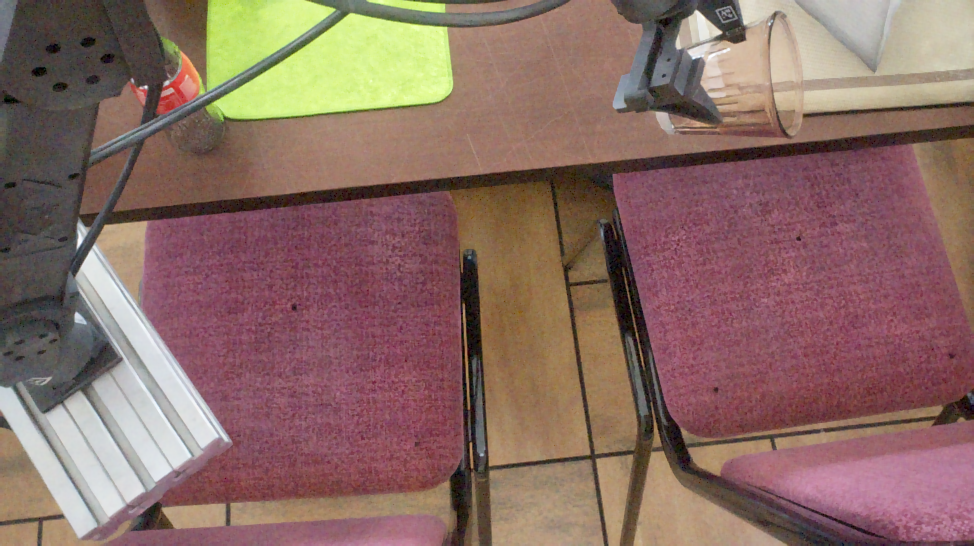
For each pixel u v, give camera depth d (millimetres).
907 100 765
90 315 655
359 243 1017
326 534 771
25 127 389
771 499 719
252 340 977
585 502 1378
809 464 765
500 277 1505
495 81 776
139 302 1075
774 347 976
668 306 1003
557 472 1394
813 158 1055
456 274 1034
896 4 783
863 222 1026
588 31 794
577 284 1503
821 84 770
